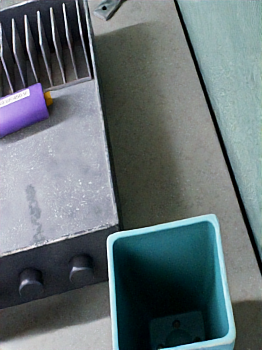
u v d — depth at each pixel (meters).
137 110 0.673
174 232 0.498
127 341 0.492
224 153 0.652
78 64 0.707
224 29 0.524
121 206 0.618
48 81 0.700
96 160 0.645
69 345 0.555
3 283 0.553
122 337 0.474
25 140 0.671
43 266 0.546
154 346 0.538
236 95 0.533
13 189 0.642
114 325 0.460
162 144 0.647
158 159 0.639
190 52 0.704
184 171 0.628
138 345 0.521
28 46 0.656
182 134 0.650
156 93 0.681
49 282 0.564
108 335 0.555
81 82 0.700
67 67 0.707
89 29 0.640
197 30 0.656
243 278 0.563
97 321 0.563
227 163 0.647
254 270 0.565
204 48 0.638
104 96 0.689
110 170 0.552
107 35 0.734
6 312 0.579
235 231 0.587
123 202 0.620
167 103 0.672
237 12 0.465
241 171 0.582
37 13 0.679
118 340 0.456
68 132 0.668
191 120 0.657
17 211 0.628
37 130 0.675
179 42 0.713
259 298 0.552
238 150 0.575
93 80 0.699
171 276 0.533
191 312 0.550
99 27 0.742
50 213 0.622
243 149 0.552
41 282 0.543
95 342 0.553
